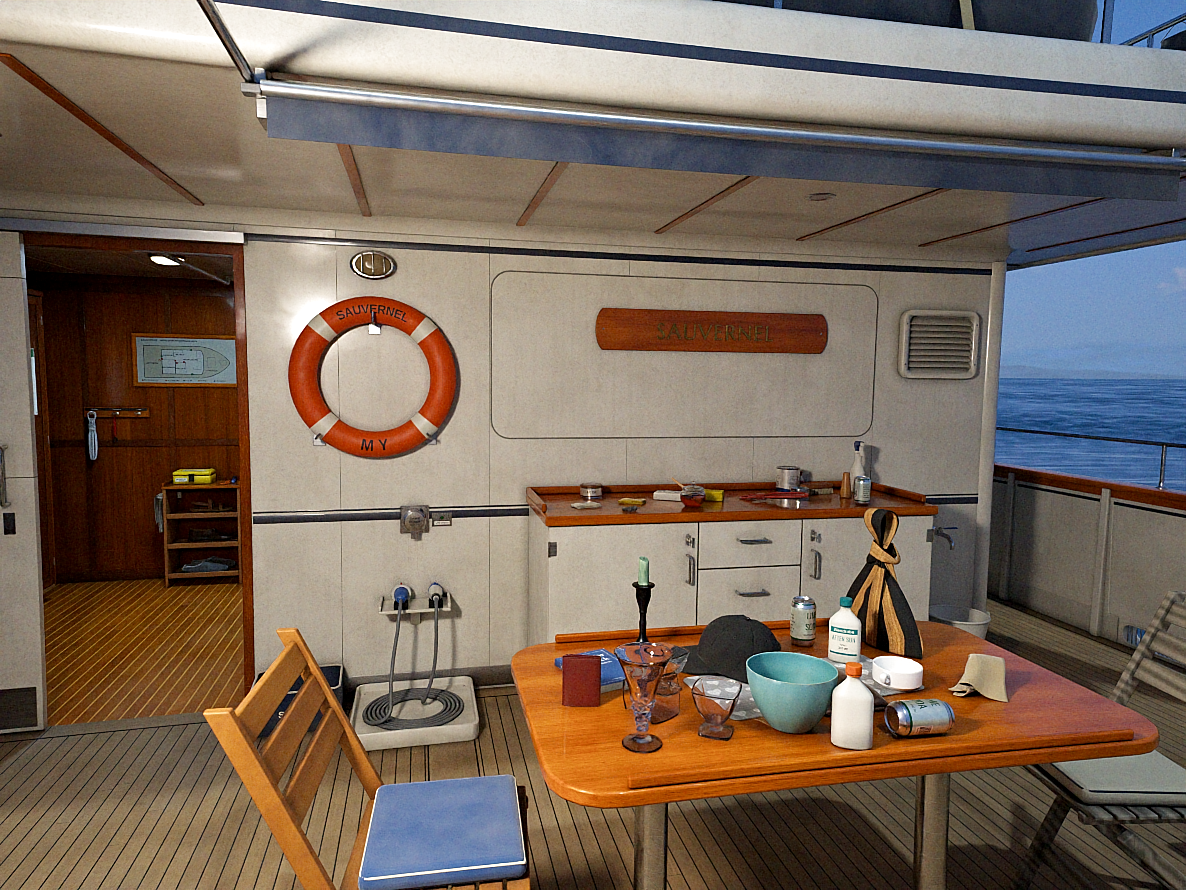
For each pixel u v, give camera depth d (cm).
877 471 395.9
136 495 536.4
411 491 344.5
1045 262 434.8
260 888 222.8
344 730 182.9
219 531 542.5
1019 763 152.3
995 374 403.6
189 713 332.9
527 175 256.5
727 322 368.3
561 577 305.8
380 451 330.2
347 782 278.2
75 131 220.9
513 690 357.7
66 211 305.4
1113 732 157.1
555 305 350.9
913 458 399.8
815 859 238.1
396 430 332.1
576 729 157.3
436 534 348.7
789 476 366.9
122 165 256.2
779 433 381.2
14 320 301.5
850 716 150.2
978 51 201.3
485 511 352.6
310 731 316.2
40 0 153.7
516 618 360.5
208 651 405.2
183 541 535.5
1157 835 256.6
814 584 331.0
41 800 268.3
